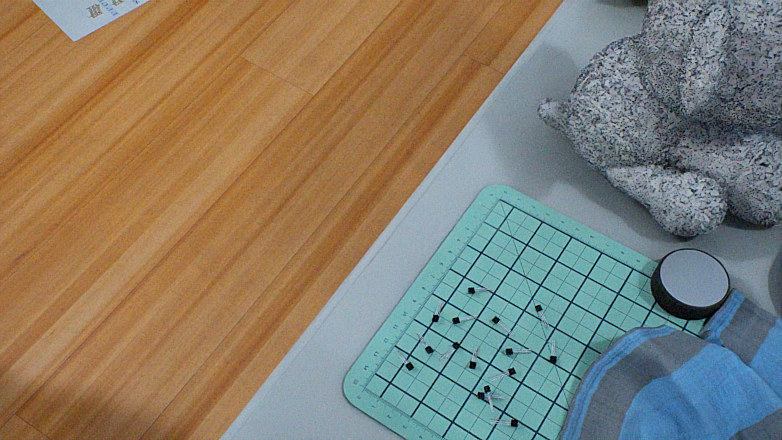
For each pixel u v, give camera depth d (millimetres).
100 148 1599
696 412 543
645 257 630
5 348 1389
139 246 1490
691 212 606
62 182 1558
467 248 633
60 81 1681
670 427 554
